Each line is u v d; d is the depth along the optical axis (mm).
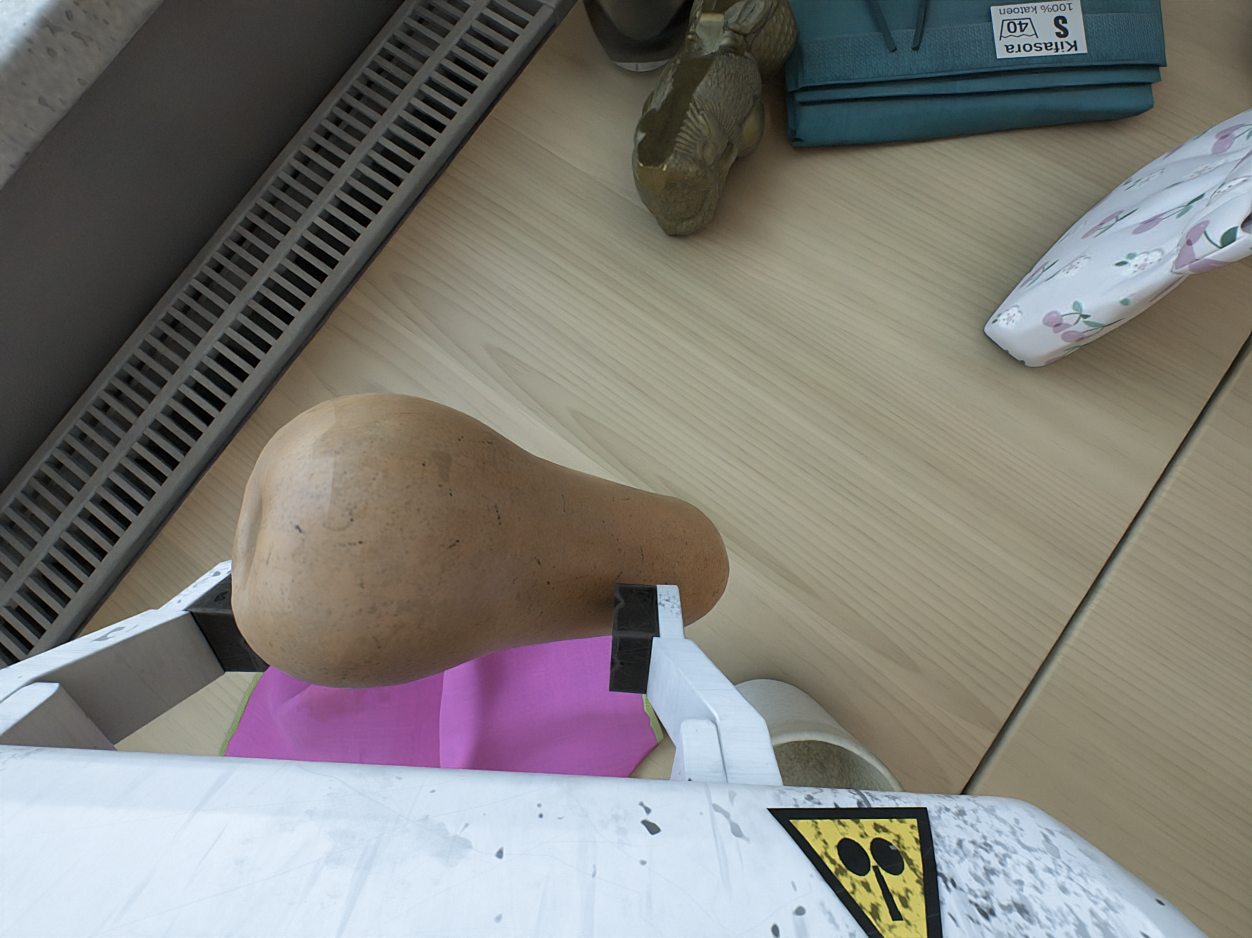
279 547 63
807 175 269
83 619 292
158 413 299
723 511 250
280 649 66
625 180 276
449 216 280
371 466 67
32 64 158
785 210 268
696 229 257
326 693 217
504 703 223
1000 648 233
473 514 73
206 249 310
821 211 266
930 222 262
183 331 317
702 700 72
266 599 64
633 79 283
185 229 320
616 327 265
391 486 67
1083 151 261
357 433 70
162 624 81
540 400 263
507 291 272
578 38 289
